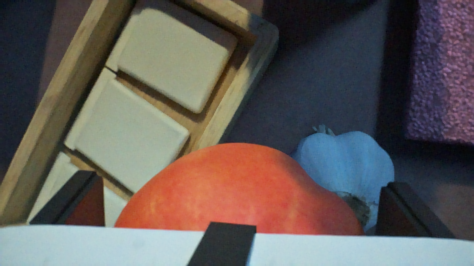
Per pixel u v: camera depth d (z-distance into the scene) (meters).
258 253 0.074
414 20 0.228
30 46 0.283
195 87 0.247
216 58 0.245
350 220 0.144
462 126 0.215
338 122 0.247
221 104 0.228
